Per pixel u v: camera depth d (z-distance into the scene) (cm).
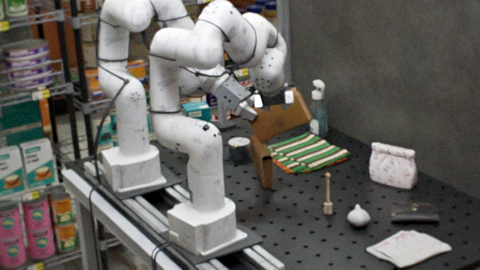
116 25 241.4
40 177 351.4
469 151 236.9
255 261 207.6
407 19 246.0
